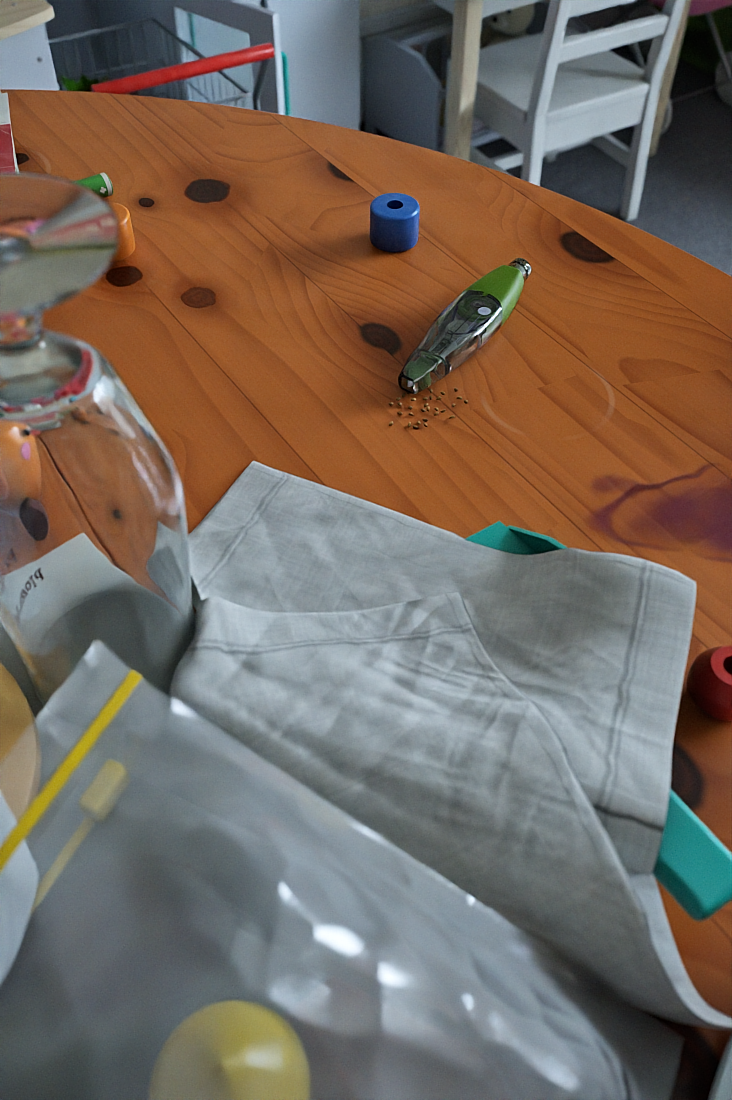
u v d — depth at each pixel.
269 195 0.655
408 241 0.609
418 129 2.080
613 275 0.599
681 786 0.381
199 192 0.657
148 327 0.563
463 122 1.848
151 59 1.686
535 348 0.554
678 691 0.372
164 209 0.643
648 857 0.330
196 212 0.641
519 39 1.965
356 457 0.497
